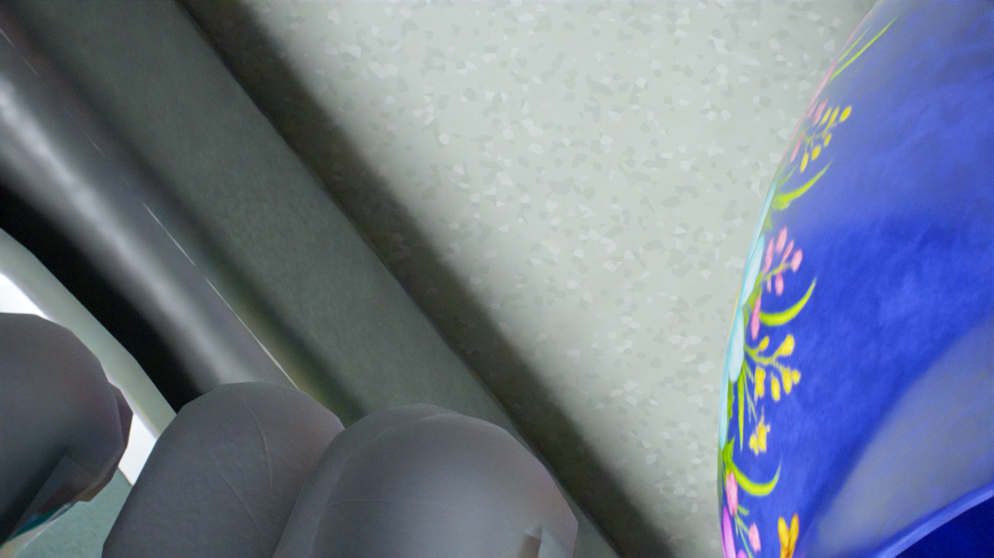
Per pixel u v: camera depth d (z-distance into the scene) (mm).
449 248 309
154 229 267
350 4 292
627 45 290
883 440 189
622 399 318
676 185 300
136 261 268
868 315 200
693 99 293
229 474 103
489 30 292
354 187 306
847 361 200
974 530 280
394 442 83
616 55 291
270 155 287
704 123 294
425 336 300
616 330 312
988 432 173
